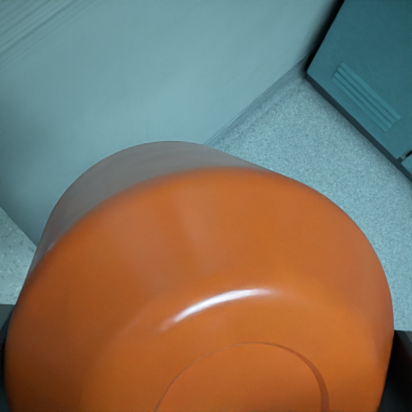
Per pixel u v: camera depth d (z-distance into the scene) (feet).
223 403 0.277
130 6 1.941
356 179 4.658
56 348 0.271
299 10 3.464
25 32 1.621
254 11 2.889
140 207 0.280
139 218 0.277
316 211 0.300
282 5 3.147
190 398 0.272
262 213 0.283
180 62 2.680
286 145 4.677
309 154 4.676
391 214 4.609
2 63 1.654
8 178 2.276
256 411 0.283
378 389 0.297
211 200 0.281
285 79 4.636
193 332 0.257
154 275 0.261
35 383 0.280
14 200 2.492
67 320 0.270
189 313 0.255
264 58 3.721
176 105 3.130
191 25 2.443
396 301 4.431
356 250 0.307
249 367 0.274
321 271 0.278
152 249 0.268
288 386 0.283
